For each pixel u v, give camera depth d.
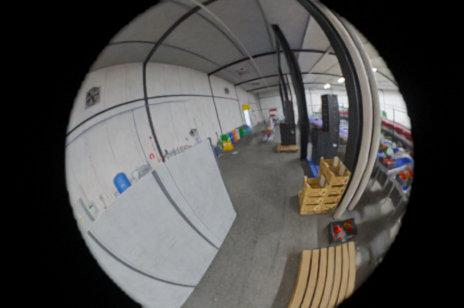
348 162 0.990
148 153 2.763
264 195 2.443
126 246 0.211
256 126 14.705
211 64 4.425
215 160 1.478
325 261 0.531
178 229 0.777
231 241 1.487
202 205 1.167
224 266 1.024
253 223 1.781
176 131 3.965
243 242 1.433
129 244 0.250
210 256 1.101
